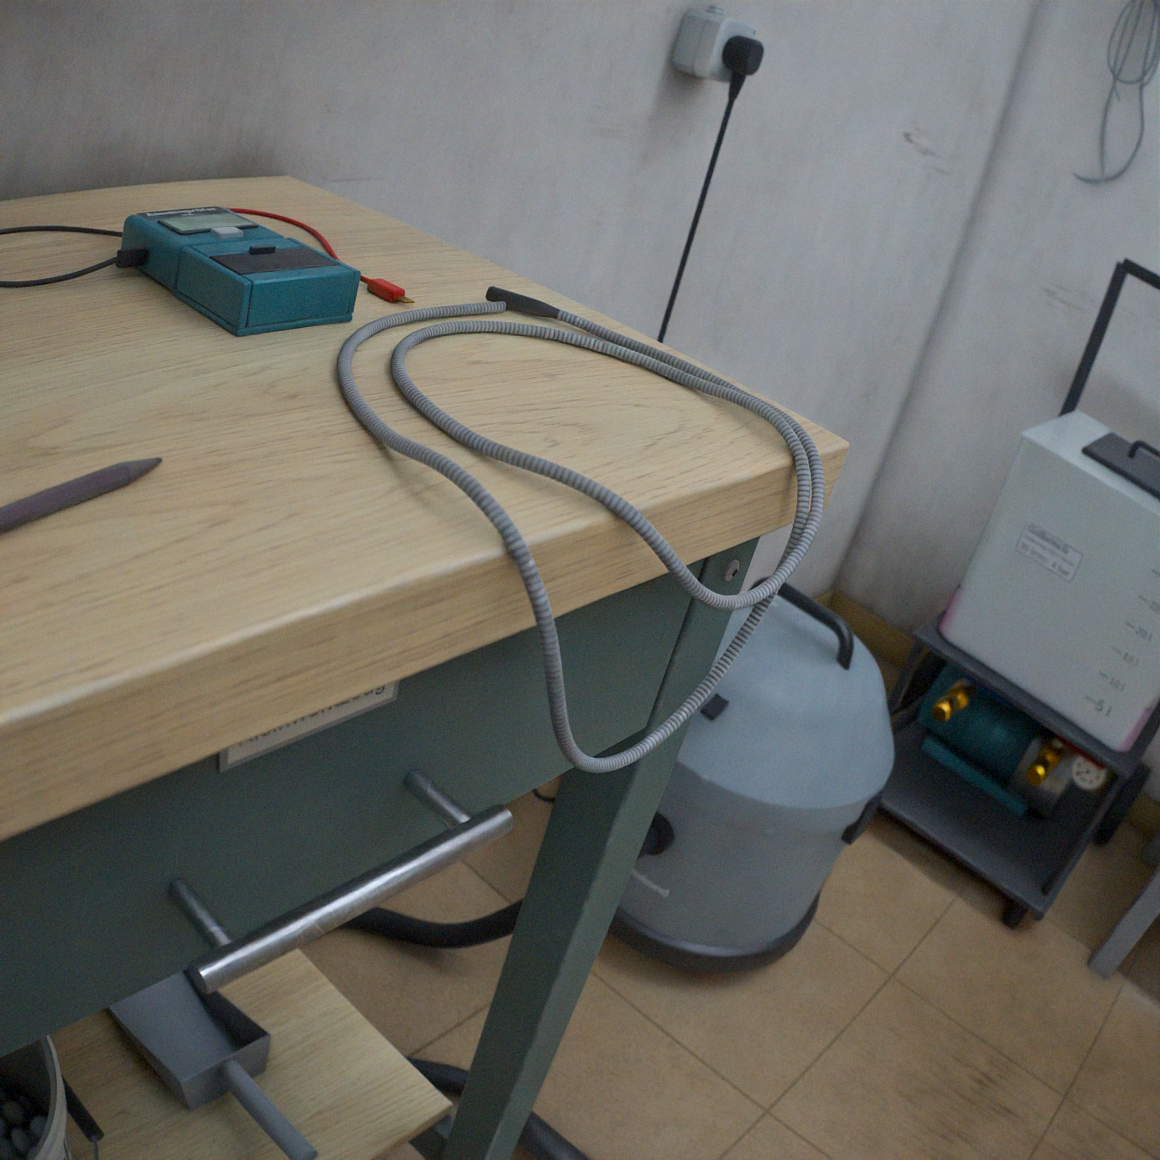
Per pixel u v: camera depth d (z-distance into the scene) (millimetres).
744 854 1188
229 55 644
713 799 1152
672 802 1193
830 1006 1343
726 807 1150
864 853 1630
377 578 309
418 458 358
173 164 665
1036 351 1782
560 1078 1156
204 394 385
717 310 1317
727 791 1141
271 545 310
